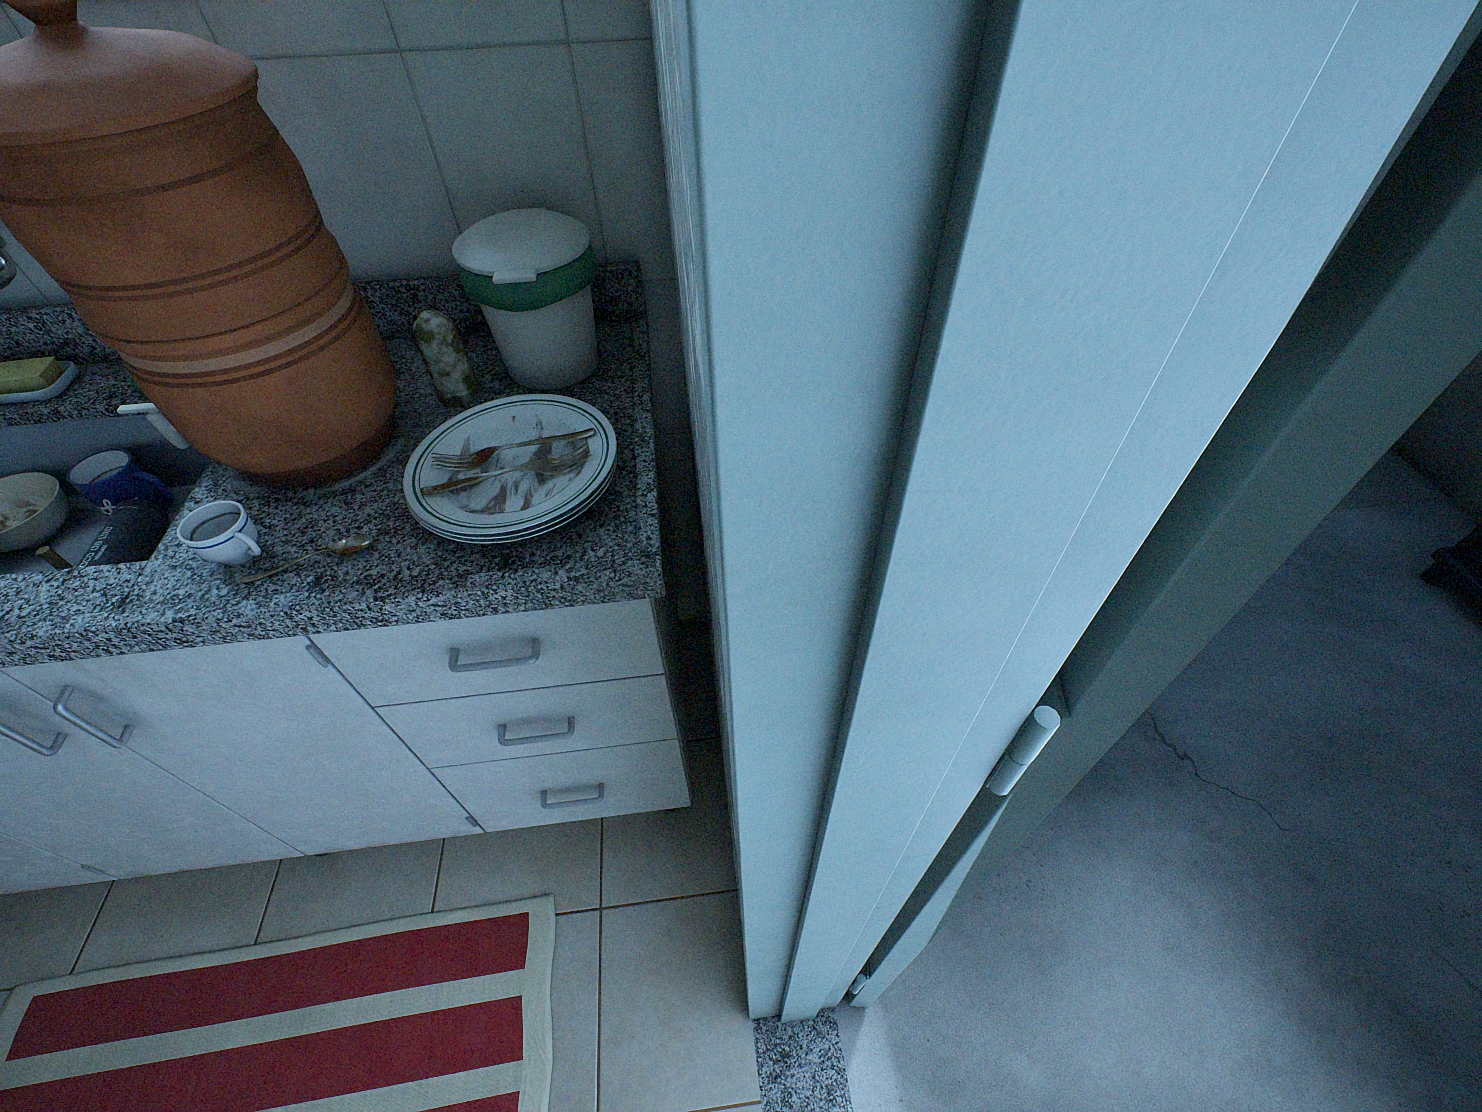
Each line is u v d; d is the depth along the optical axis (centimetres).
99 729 80.7
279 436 72.1
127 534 90.3
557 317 85.0
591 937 126.1
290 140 84.0
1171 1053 112.9
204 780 98.5
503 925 127.2
